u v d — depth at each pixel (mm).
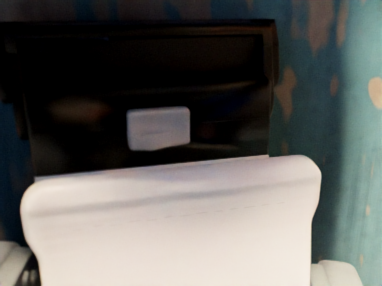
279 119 138
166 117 106
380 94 145
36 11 110
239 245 97
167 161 110
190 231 93
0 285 99
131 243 90
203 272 96
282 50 131
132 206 88
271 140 139
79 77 105
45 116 99
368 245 163
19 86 100
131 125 103
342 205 154
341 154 148
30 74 102
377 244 164
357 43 137
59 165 103
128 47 106
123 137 106
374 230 161
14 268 104
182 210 91
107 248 89
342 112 143
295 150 142
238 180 92
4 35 98
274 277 101
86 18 114
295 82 135
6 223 124
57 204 83
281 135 139
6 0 108
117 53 106
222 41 112
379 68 142
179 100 107
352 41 137
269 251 100
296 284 104
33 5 110
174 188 89
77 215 85
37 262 115
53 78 104
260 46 115
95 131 103
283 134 140
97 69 106
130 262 91
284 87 135
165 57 110
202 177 90
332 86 139
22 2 109
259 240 98
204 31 110
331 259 160
